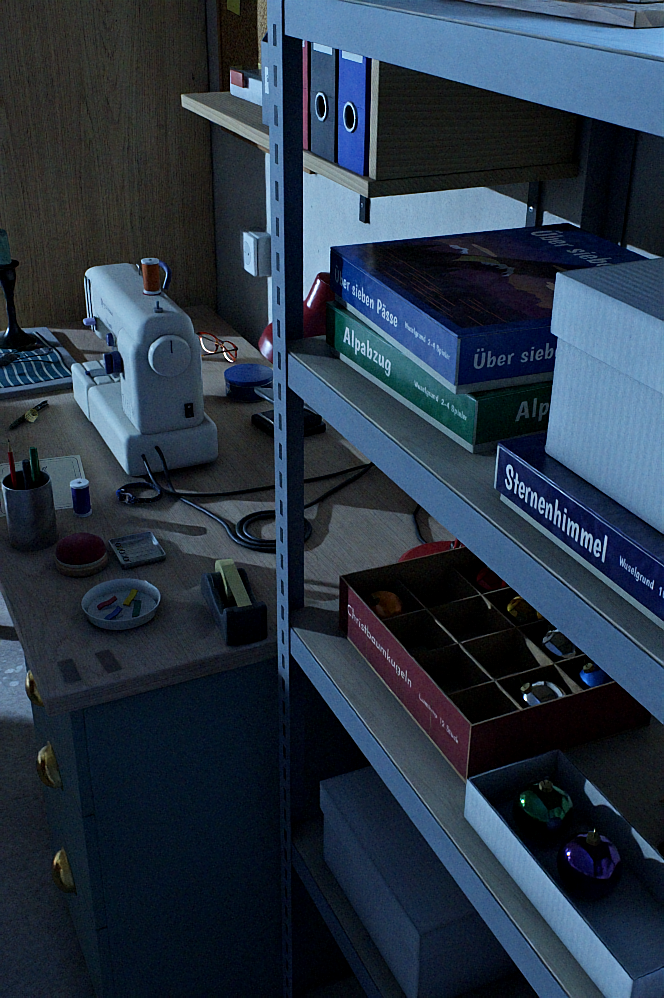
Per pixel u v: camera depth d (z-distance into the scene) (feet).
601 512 2.732
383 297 3.654
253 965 6.119
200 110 5.973
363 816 4.811
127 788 5.217
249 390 7.393
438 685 4.363
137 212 8.835
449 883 4.492
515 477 3.032
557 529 2.895
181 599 5.364
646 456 2.635
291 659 4.967
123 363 6.290
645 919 3.383
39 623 5.175
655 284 2.712
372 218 6.607
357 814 4.821
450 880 4.506
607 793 3.869
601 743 4.097
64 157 8.427
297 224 4.090
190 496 6.231
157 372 6.110
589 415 2.808
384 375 3.786
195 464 6.544
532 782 3.631
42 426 7.079
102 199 8.677
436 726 4.024
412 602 4.617
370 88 4.314
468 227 5.669
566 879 3.390
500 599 4.672
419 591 4.810
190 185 8.922
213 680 5.158
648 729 4.169
